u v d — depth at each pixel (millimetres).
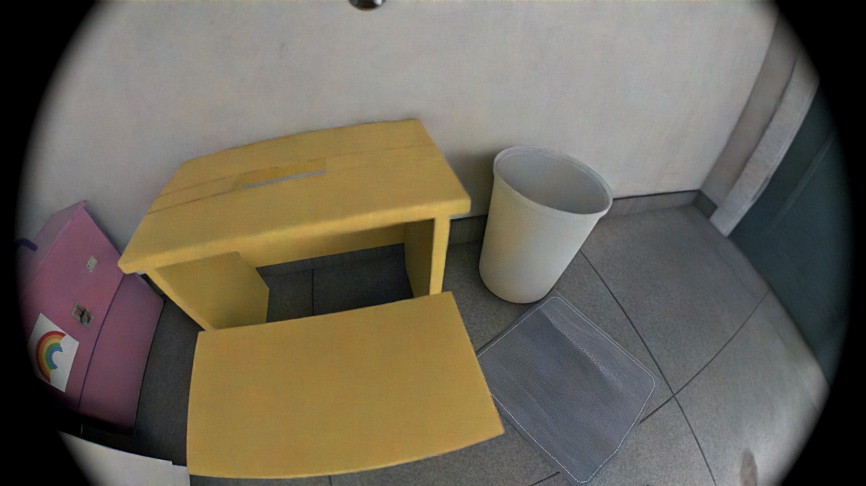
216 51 220
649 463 278
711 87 434
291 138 300
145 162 269
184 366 351
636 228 686
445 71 336
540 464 304
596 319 479
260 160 262
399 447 211
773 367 343
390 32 279
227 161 264
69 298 178
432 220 251
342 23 254
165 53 188
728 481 207
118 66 160
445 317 312
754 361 369
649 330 457
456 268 555
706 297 513
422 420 231
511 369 410
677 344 429
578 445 317
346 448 205
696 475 240
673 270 576
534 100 401
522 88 380
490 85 367
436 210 220
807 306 370
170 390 313
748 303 493
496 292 504
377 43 285
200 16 180
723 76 410
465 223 558
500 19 292
